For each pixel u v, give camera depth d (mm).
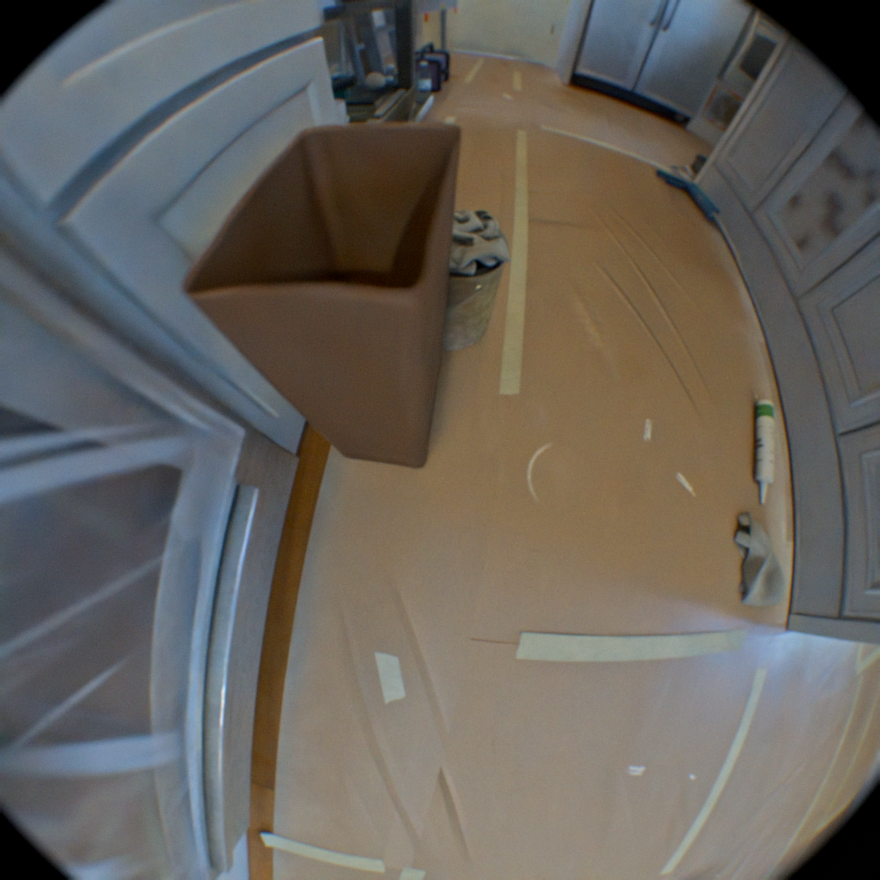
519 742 412
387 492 521
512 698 436
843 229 285
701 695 415
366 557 494
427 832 356
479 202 714
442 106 933
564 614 472
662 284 661
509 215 702
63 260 100
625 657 445
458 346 580
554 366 584
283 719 417
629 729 408
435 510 514
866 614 238
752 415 571
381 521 509
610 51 828
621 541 502
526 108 961
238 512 305
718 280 687
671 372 590
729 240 736
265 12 99
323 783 383
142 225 134
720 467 537
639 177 822
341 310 152
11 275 58
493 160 787
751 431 560
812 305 447
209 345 244
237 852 281
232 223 160
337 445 447
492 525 510
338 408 300
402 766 399
